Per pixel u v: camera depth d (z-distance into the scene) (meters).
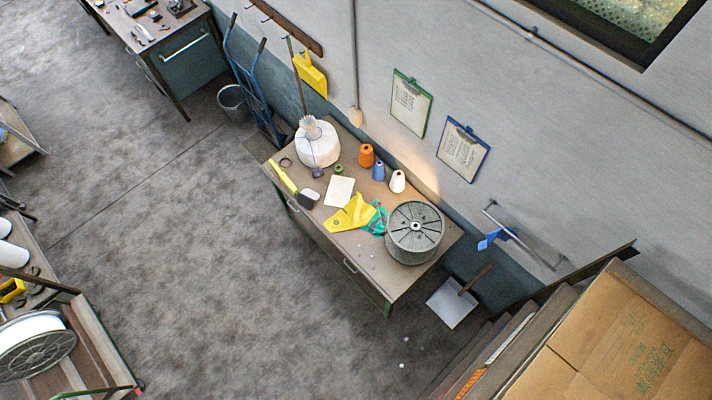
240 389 2.649
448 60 1.394
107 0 3.127
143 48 2.873
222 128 3.590
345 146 2.482
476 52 1.269
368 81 1.930
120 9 3.072
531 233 1.715
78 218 3.276
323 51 2.086
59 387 2.514
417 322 2.770
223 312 2.876
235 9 2.671
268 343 2.766
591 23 0.957
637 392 1.083
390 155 2.308
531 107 1.244
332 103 2.460
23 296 2.758
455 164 1.801
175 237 3.153
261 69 3.105
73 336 2.512
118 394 2.504
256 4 2.300
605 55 0.956
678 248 1.168
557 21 1.006
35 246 2.945
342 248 2.196
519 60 1.161
